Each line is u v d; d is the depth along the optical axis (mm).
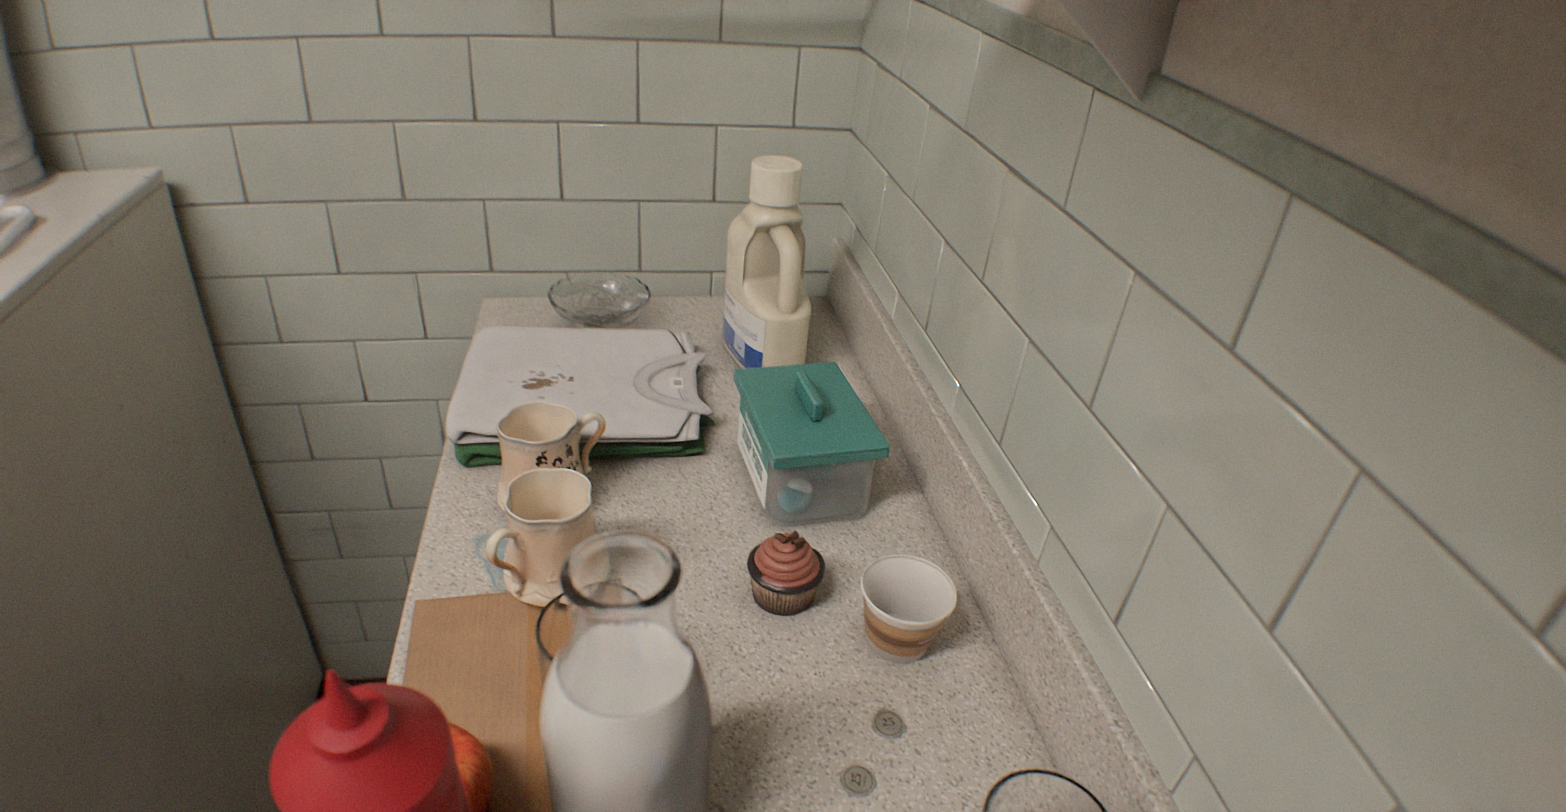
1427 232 309
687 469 865
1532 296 267
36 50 892
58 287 770
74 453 795
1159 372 495
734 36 1038
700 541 777
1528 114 268
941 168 819
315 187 1053
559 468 748
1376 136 338
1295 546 392
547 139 1072
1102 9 459
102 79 928
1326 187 360
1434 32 304
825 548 782
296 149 1022
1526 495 275
